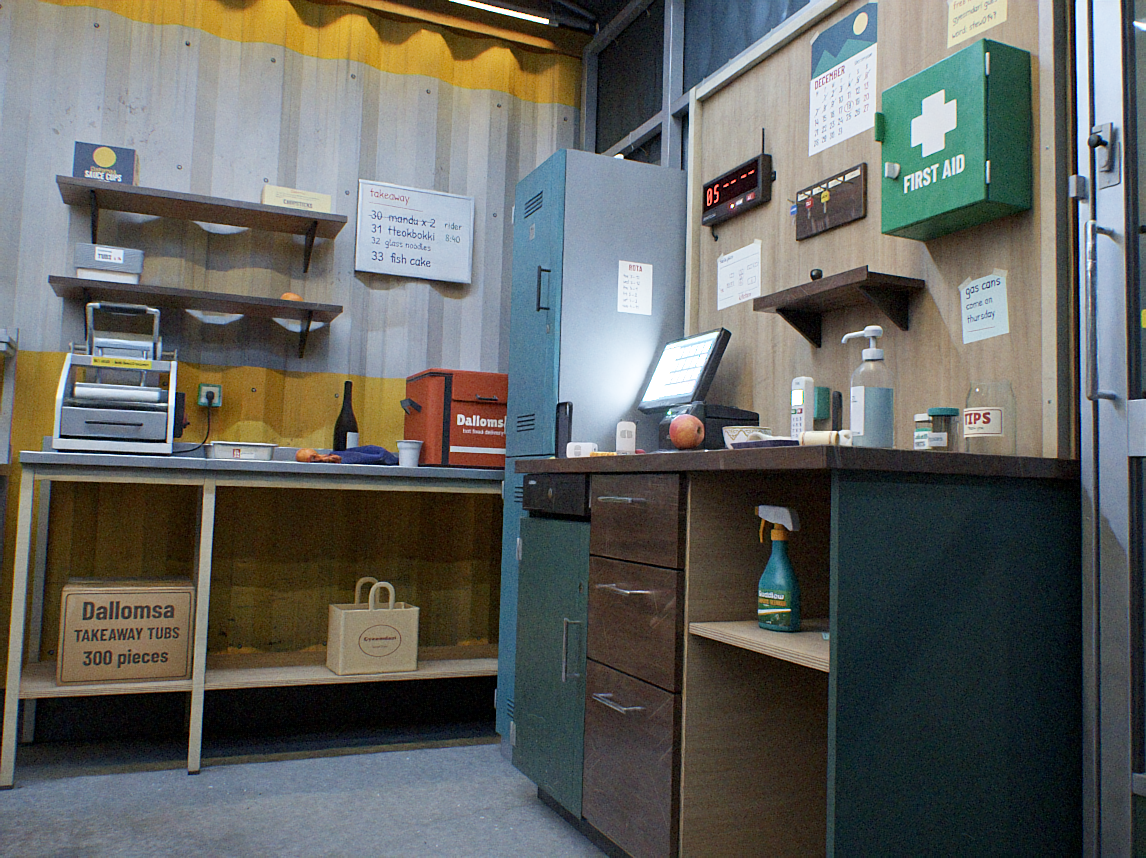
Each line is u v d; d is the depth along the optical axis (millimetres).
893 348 2039
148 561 3058
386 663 2887
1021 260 1743
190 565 3141
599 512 2117
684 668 1782
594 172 2747
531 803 2481
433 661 3105
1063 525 1598
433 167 3523
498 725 2901
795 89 2419
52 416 2972
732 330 2626
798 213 2358
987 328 1806
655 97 3331
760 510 1763
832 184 2241
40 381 2983
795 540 1893
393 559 3389
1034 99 1736
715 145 2766
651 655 1861
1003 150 1708
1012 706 1528
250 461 2706
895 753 1425
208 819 2284
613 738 1990
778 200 2460
